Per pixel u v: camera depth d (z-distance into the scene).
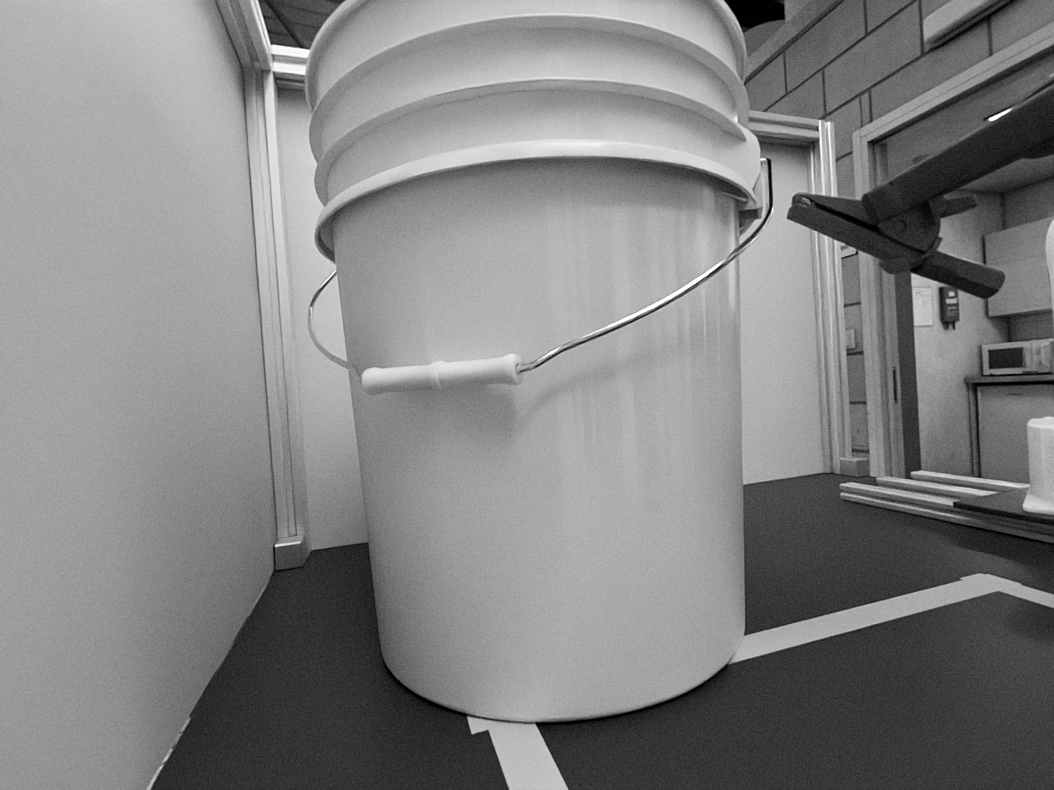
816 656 0.302
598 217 0.243
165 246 0.298
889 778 0.209
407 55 0.247
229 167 0.463
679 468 0.265
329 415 0.598
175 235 0.316
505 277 0.242
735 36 0.300
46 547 0.174
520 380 0.233
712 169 0.258
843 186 2.357
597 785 0.216
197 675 0.300
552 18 0.229
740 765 0.222
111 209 0.237
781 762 0.222
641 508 0.255
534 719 0.256
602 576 0.252
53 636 0.174
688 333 0.266
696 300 0.269
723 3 0.273
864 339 2.295
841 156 2.358
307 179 0.592
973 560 0.431
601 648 0.254
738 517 0.310
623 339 0.249
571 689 0.253
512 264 0.242
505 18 0.228
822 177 0.806
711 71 0.276
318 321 0.595
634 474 0.254
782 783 0.210
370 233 0.271
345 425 0.604
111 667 0.209
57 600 0.178
